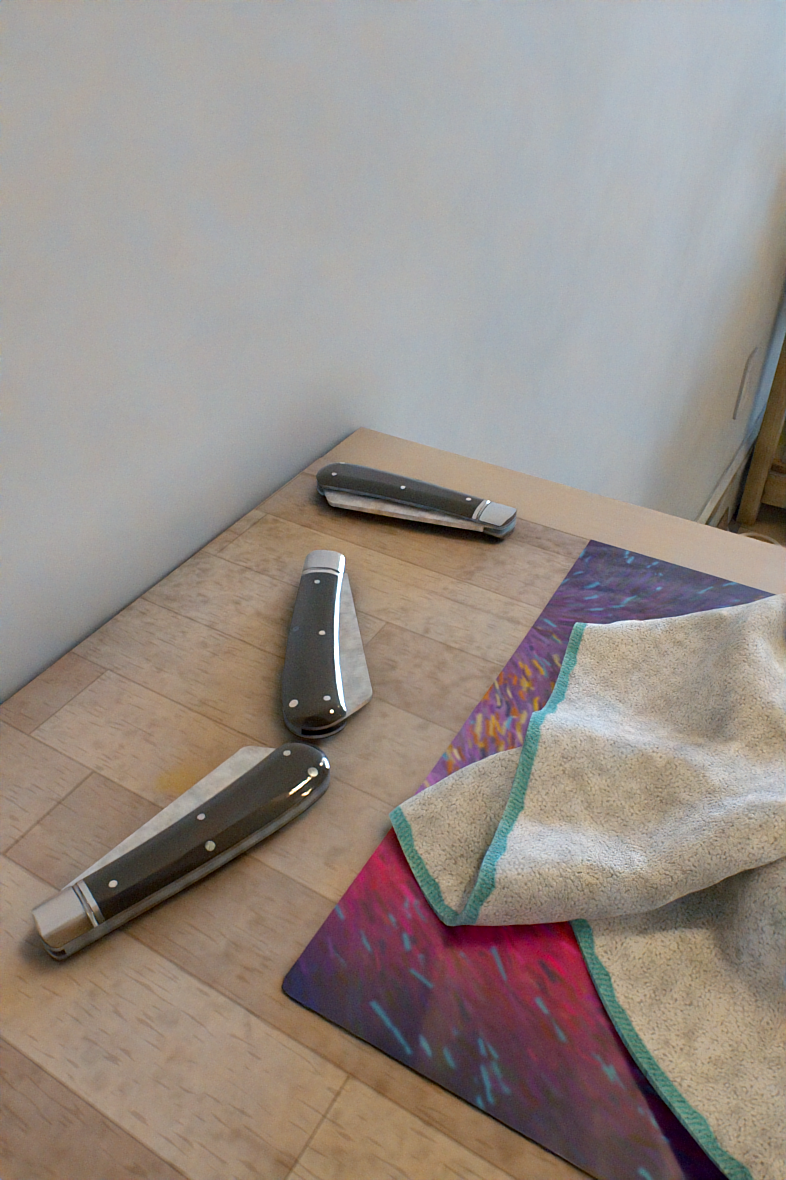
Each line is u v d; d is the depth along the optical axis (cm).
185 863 27.7
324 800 31.0
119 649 37.0
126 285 33.9
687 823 27.1
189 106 33.8
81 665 36.3
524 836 27.6
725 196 110.6
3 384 30.7
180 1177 22.1
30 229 29.7
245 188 37.8
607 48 65.6
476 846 28.6
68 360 32.7
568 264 72.5
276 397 44.3
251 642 37.3
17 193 28.9
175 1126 23.0
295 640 35.5
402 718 33.9
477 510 42.5
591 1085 23.6
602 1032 24.6
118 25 30.1
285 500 45.6
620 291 86.4
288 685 33.6
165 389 37.5
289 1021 25.1
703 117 92.0
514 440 74.5
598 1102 23.3
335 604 37.4
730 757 29.2
